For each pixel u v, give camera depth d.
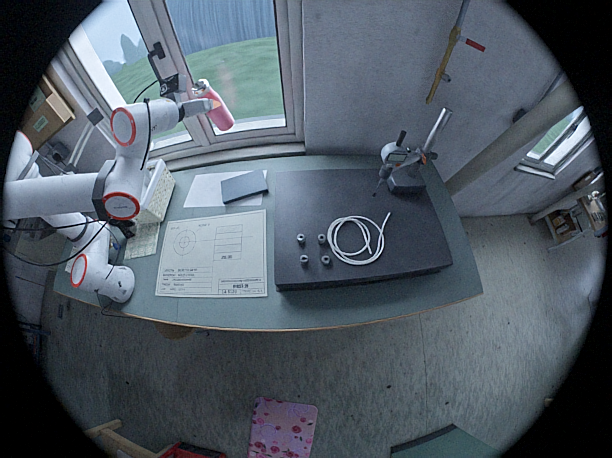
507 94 0.401
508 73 0.322
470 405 0.739
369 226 0.521
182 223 0.631
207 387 0.932
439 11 0.235
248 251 0.581
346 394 0.929
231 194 0.661
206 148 0.758
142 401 0.790
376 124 0.658
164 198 0.641
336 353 1.066
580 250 1.171
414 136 0.700
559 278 1.070
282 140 0.773
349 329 1.136
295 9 0.310
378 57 0.413
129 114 0.205
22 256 0.570
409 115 0.605
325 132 0.697
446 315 1.122
